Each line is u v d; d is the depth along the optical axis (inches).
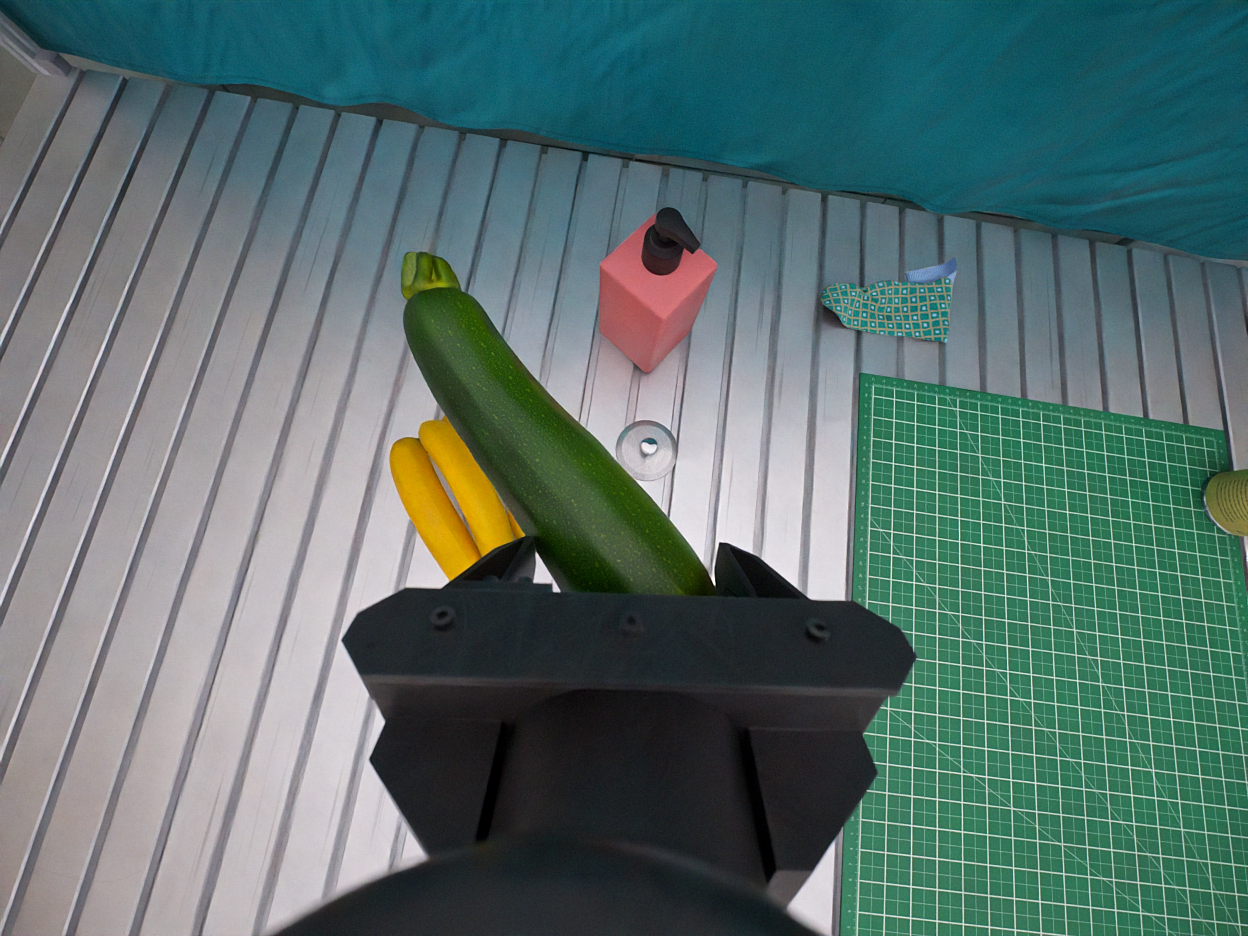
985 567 19.42
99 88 21.46
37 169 20.68
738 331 21.02
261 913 15.74
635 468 19.15
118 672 16.73
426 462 15.94
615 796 3.19
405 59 19.63
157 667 17.10
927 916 16.69
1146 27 14.87
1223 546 20.29
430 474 15.70
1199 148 18.62
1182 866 17.56
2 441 18.06
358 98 21.90
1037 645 18.90
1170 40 15.39
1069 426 20.98
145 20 19.21
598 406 19.89
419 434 16.55
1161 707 18.71
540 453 6.45
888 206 22.91
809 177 22.28
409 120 26.67
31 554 17.32
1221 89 16.50
